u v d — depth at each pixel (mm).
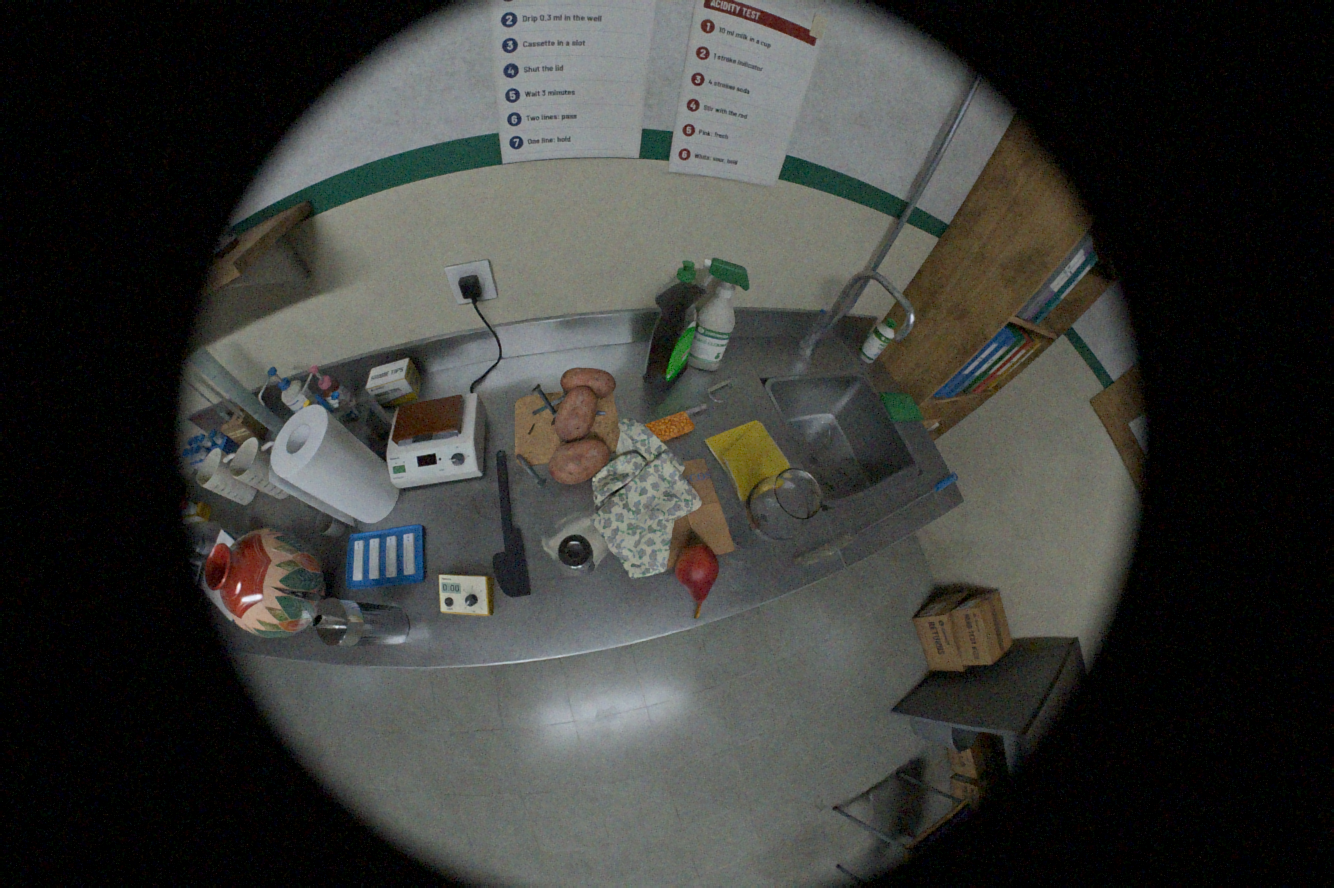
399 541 413
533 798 721
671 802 782
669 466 529
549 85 248
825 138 367
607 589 441
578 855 600
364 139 208
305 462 259
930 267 631
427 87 193
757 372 720
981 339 544
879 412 752
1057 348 667
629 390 639
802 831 696
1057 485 725
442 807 603
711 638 1174
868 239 574
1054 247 298
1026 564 848
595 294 590
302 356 428
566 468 478
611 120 313
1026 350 671
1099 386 517
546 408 576
